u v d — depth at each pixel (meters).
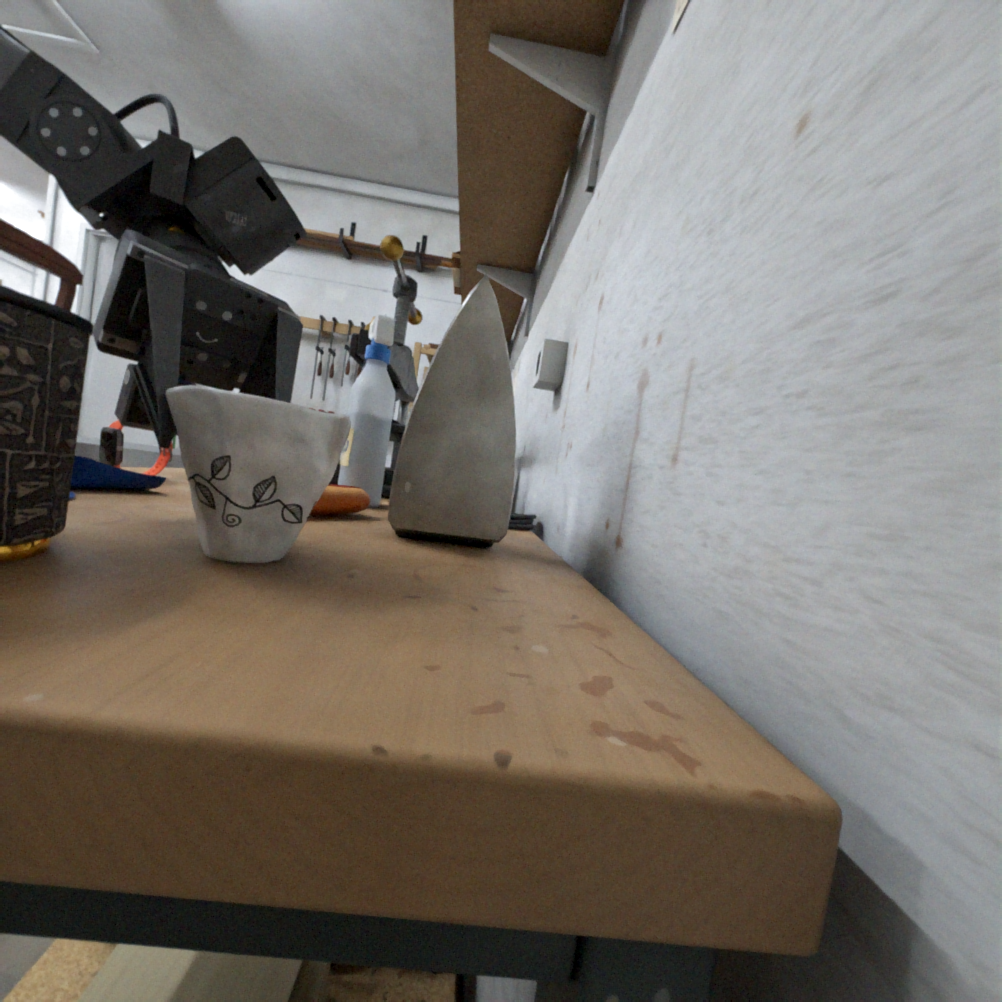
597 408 0.455
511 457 0.394
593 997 0.126
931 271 0.127
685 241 0.300
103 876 0.098
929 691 0.112
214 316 0.281
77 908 0.123
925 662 0.114
